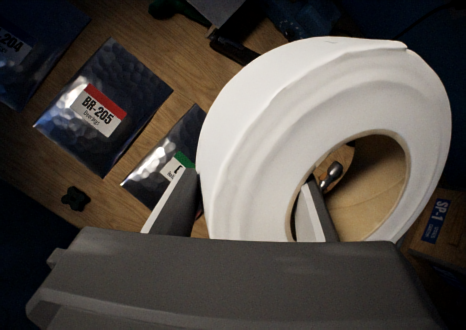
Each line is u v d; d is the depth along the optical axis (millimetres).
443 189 795
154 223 86
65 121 350
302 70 85
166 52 422
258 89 97
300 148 98
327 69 86
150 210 429
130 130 395
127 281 53
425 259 723
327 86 88
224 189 98
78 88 354
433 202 802
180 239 64
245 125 89
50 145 357
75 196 367
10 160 333
